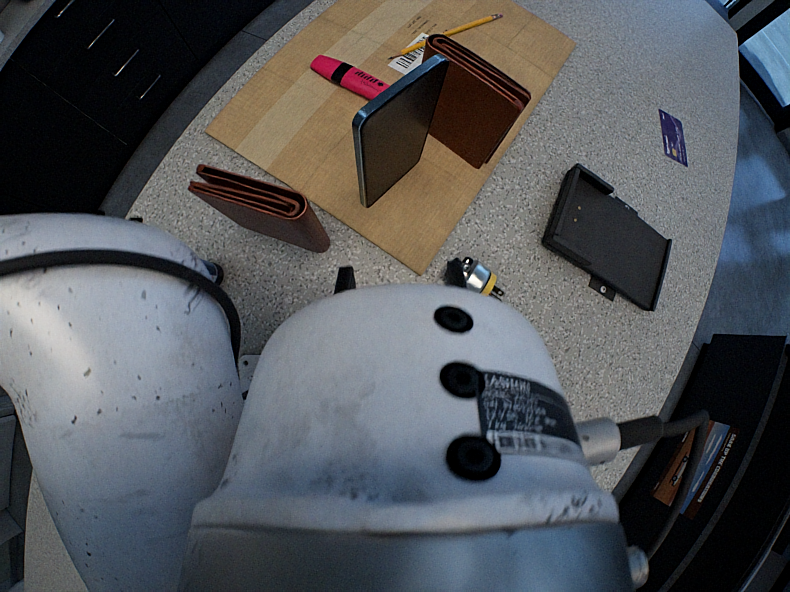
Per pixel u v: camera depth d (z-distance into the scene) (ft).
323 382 0.188
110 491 0.177
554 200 1.168
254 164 1.118
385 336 0.205
